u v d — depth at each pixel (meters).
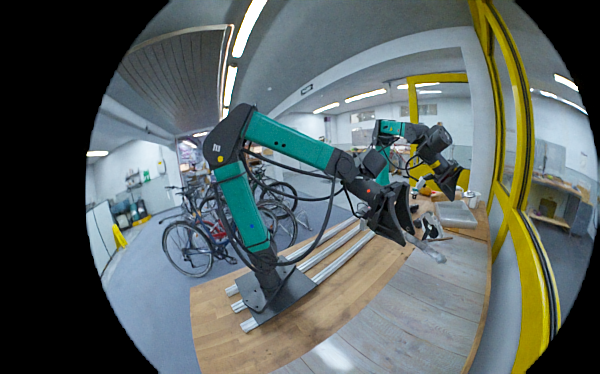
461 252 0.430
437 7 0.406
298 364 0.162
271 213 1.943
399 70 2.388
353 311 0.300
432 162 0.400
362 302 0.325
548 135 0.804
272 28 0.767
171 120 1.438
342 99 4.659
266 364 0.146
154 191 2.408
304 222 2.395
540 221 1.197
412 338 0.203
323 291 0.366
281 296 0.317
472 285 0.284
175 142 2.782
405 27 0.820
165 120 1.545
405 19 0.697
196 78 0.849
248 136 0.227
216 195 0.209
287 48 1.182
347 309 0.307
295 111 5.709
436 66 1.906
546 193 1.080
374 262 0.469
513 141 1.556
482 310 0.197
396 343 0.201
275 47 1.103
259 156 0.227
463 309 0.227
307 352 0.193
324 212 2.732
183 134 2.941
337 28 0.932
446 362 0.118
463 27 0.503
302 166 6.607
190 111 1.564
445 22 0.558
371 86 3.457
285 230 2.141
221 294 0.302
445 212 0.718
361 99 4.711
